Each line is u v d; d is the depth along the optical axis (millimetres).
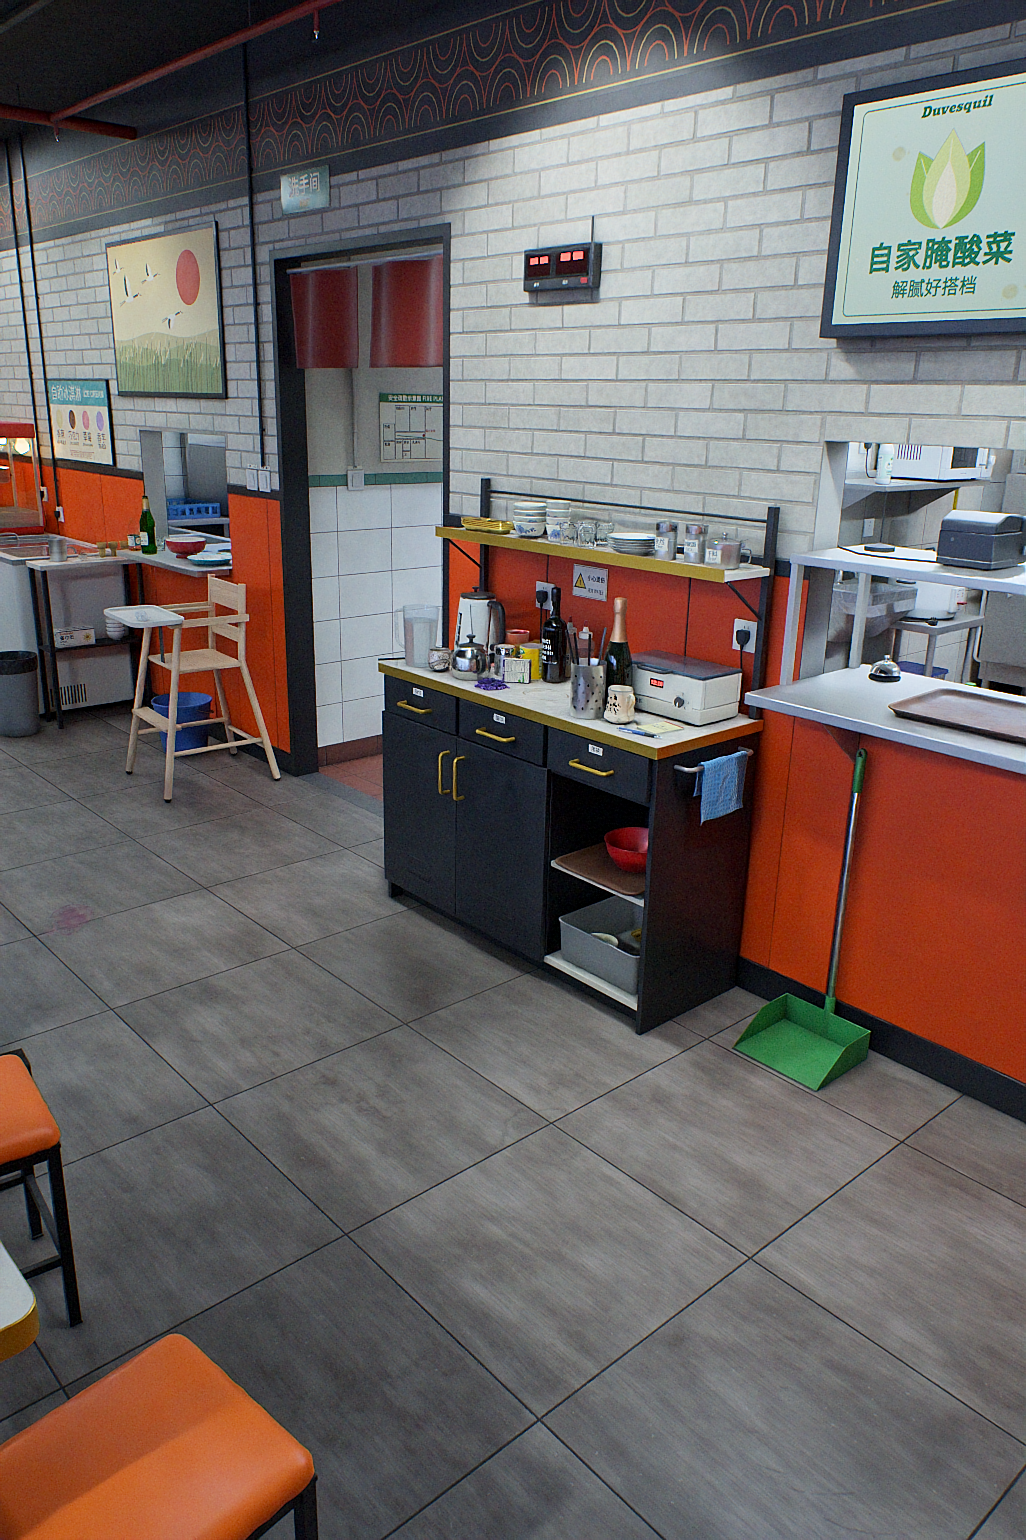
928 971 2921
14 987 3324
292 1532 1748
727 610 3176
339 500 5061
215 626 5132
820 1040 3136
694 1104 2841
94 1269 2263
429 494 5383
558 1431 1930
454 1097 2847
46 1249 2313
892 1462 1887
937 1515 1798
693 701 3031
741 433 3025
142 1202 2453
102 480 6189
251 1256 2306
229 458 5101
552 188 3353
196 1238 2352
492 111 3472
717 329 3021
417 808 3711
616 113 3126
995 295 2396
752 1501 1814
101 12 4121
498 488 3791
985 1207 2497
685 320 3089
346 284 4335
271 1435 1410
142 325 5452
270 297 4595
